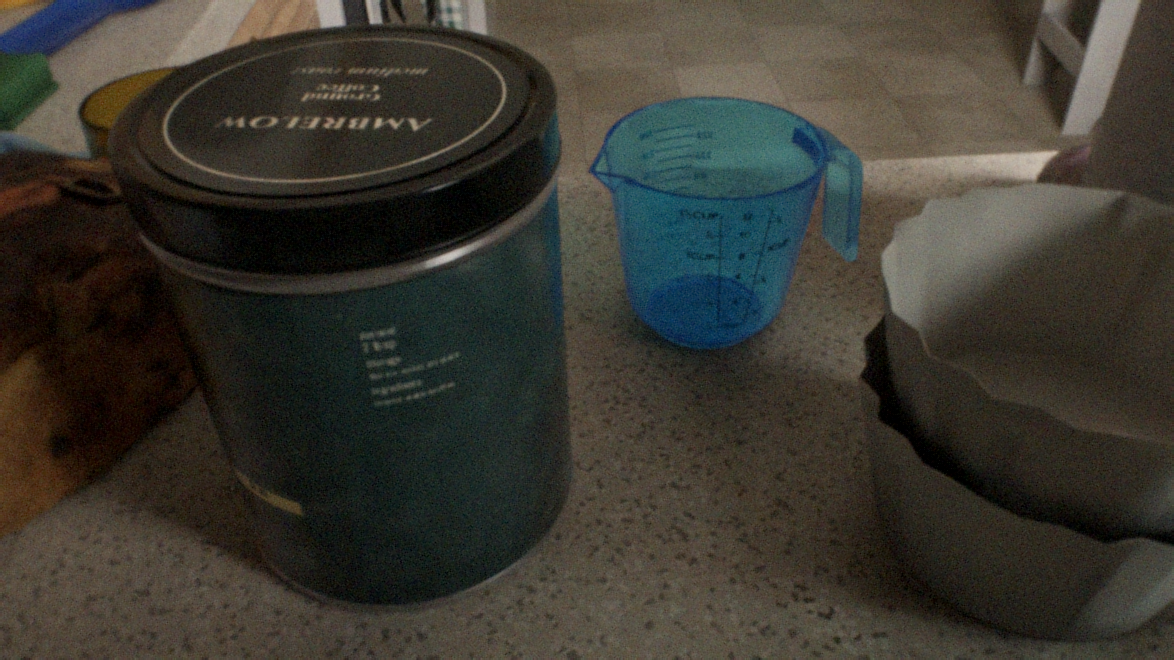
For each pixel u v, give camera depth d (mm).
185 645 309
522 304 271
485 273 253
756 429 381
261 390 260
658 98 2807
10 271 326
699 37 3183
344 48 300
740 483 358
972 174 541
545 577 326
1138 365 333
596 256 484
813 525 341
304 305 238
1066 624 291
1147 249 321
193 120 261
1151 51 334
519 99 266
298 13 1238
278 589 325
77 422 351
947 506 278
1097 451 237
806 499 351
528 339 281
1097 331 339
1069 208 327
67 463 350
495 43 299
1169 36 324
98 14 771
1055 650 299
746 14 3345
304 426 265
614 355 421
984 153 2482
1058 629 294
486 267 252
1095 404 333
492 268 254
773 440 376
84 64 709
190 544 342
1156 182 341
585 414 391
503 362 275
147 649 308
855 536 337
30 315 326
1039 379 345
